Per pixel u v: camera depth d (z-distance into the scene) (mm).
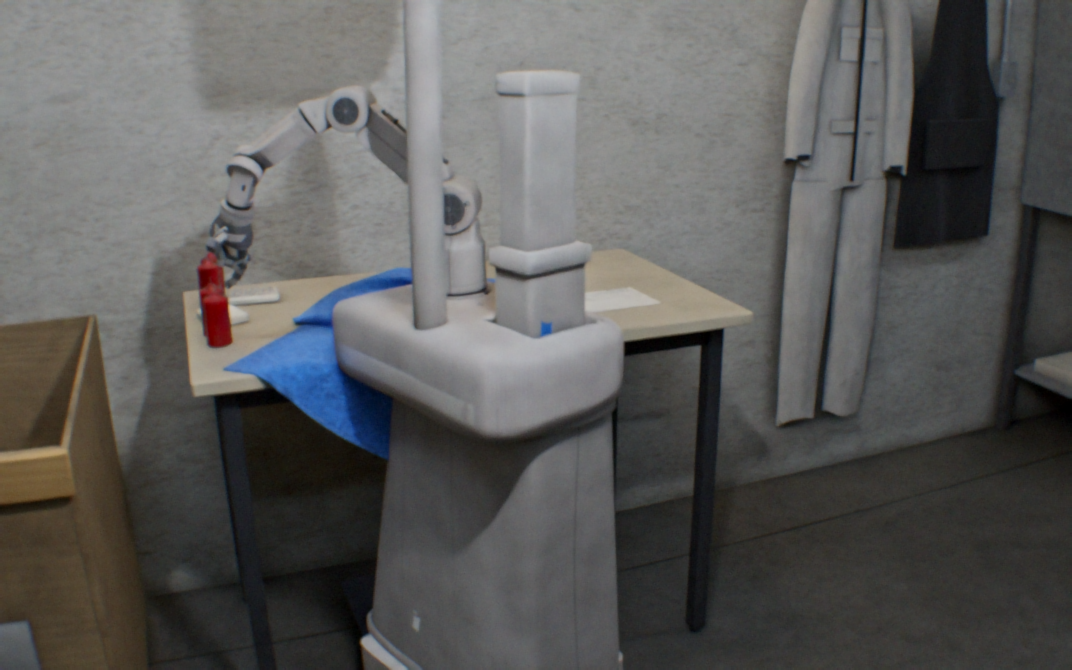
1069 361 3246
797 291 2769
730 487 2962
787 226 2779
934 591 2381
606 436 1545
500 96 1385
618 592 2402
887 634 2210
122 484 2033
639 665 2114
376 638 1826
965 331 3208
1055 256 3305
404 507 1679
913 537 2650
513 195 1408
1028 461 3112
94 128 1968
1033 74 3025
